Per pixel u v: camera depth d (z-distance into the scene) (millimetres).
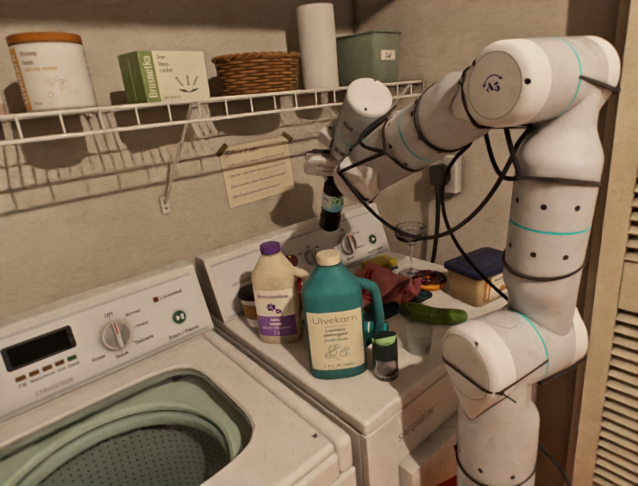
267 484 654
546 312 616
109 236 1135
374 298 871
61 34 771
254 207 1415
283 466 683
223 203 1337
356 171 799
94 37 1029
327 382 883
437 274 1252
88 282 1122
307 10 1204
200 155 1259
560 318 617
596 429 1124
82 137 1052
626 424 1065
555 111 510
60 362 924
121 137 1110
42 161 1007
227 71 1062
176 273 1099
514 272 611
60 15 978
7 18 918
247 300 1078
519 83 467
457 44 1271
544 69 463
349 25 1536
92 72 1040
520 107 476
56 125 1012
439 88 595
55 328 929
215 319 1200
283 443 730
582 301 1197
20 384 879
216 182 1309
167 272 1086
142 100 914
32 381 891
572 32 1040
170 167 1208
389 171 752
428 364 910
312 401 892
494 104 501
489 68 496
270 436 747
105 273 1145
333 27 1245
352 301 838
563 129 536
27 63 759
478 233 1391
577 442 1175
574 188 534
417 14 1344
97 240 1117
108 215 1124
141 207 1175
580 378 1211
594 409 1113
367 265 1370
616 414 1087
